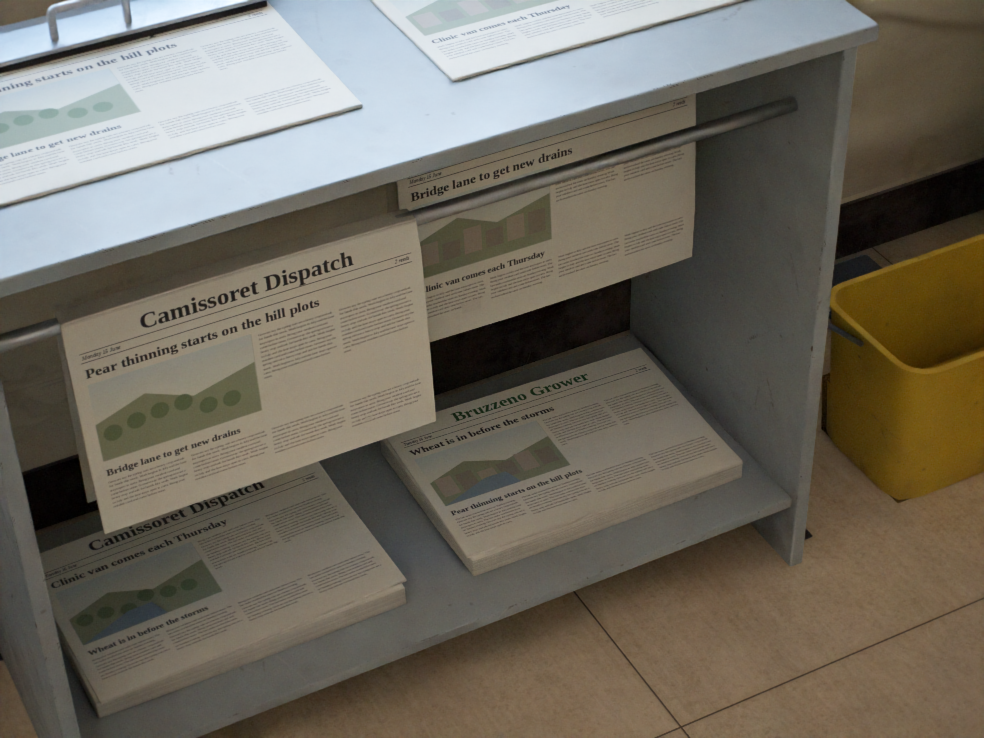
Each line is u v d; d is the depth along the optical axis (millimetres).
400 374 2143
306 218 2601
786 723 2377
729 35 2072
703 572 2583
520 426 2590
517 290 2332
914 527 2643
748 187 2381
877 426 2643
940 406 2577
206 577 2379
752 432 2566
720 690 2421
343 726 2386
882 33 2913
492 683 2436
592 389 2648
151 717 2250
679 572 2584
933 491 2693
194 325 1985
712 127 2184
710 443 2557
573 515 2454
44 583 1996
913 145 3080
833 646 2475
